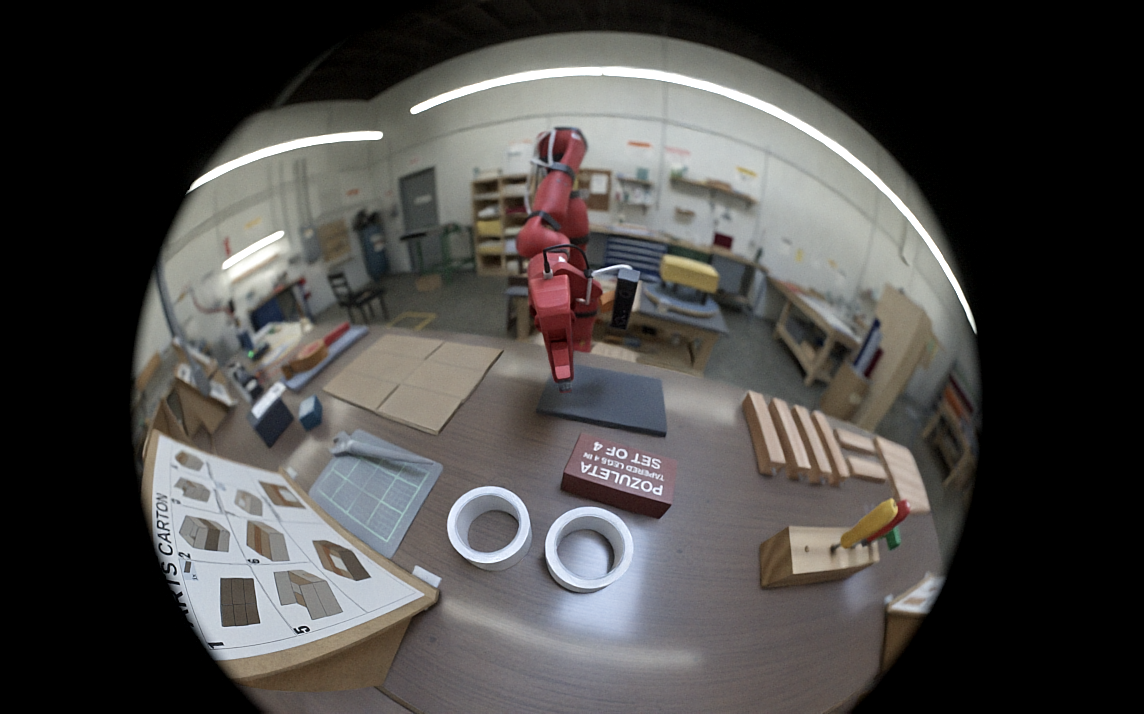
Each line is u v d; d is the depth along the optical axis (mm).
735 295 3218
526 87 1837
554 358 332
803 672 106
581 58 1299
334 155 2042
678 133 1971
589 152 2567
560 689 174
